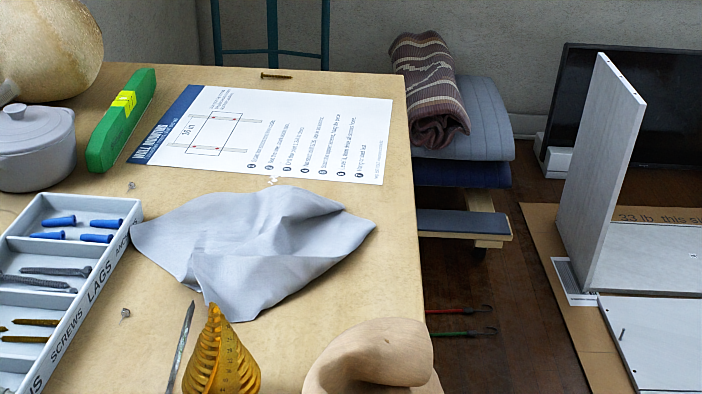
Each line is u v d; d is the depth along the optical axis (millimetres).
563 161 2141
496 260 1792
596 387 1410
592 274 1649
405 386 435
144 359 458
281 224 559
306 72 919
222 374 388
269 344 475
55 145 616
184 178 666
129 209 596
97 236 558
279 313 503
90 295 495
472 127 1745
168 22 1915
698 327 1558
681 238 1873
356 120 793
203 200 618
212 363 380
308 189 657
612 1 2149
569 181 1833
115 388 435
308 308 509
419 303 518
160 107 806
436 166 1758
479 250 1754
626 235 1876
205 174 674
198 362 385
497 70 2300
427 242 1852
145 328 484
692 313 1600
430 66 1832
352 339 409
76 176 662
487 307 1629
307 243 576
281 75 893
